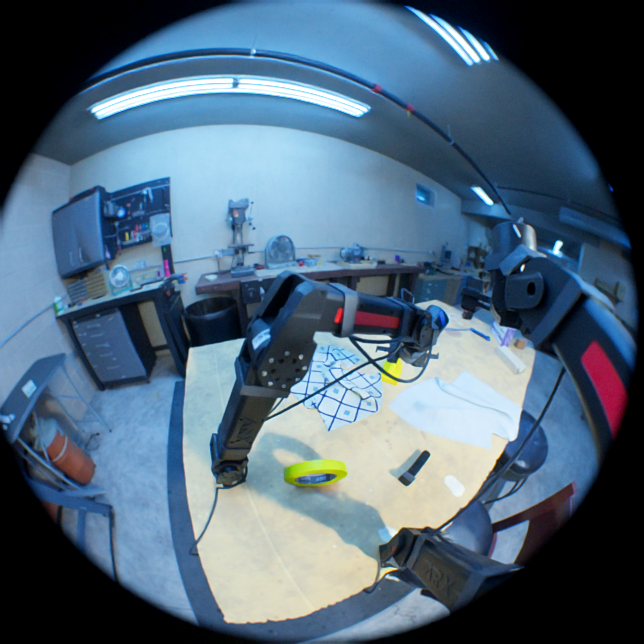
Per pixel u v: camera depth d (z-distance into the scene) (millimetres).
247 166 1633
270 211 1990
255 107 1044
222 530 193
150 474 762
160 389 1556
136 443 943
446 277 3087
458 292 3643
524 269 97
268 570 129
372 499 273
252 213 1917
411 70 404
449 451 341
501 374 562
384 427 449
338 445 410
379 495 279
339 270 2003
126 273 1220
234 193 1727
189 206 1575
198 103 761
